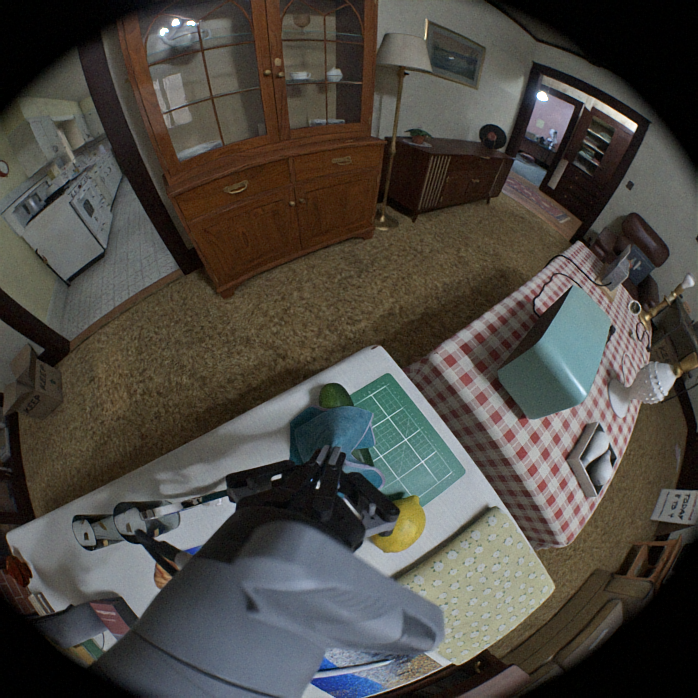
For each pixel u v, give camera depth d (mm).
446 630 188
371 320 1376
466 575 243
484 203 2098
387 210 1896
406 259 1599
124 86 321
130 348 1320
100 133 2119
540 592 184
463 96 1043
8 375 909
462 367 446
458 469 359
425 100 1061
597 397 396
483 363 449
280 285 1495
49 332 1113
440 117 1249
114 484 340
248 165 807
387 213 1877
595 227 1481
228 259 1223
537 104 2294
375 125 1204
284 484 155
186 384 1212
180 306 1460
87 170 1461
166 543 89
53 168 1067
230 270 1301
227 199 918
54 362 1239
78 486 888
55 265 1423
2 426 829
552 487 321
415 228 1775
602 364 436
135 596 216
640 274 935
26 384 999
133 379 1230
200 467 369
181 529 313
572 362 269
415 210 1624
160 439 1072
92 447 1017
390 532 135
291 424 390
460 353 460
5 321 701
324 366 1261
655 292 801
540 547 319
